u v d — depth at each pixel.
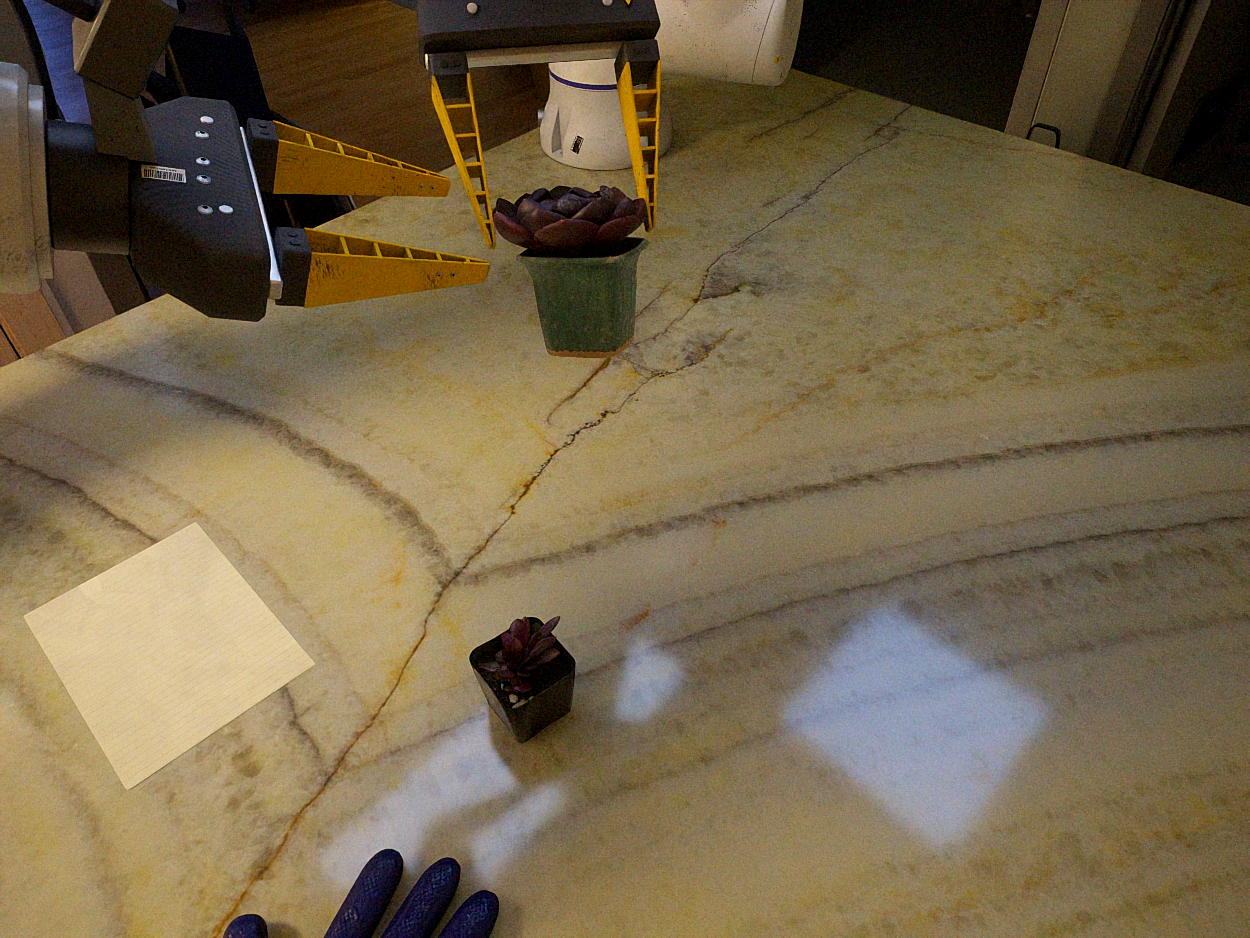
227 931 0.545
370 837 0.604
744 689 0.683
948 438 0.881
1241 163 3.242
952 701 0.673
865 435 0.885
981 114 3.564
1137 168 2.595
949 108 3.608
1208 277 1.080
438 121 3.571
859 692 0.680
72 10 0.336
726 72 1.174
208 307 0.388
